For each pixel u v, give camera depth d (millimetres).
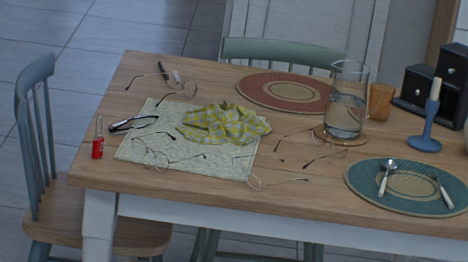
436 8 4757
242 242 3711
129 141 2516
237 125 2613
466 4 4341
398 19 4835
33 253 2723
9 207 3707
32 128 2793
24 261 3383
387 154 2669
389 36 4867
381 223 2335
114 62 5259
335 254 3720
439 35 4598
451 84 2886
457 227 2333
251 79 3037
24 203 3752
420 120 2929
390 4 4810
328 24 4862
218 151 2533
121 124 2551
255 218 2393
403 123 2889
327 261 3665
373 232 2394
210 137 2566
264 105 2855
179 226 3757
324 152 2625
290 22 4866
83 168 2354
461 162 2686
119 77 2920
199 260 3228
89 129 2559
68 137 4339
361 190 2432
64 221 2737
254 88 2968
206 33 5905
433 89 2695
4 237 3507
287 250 3701
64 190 2901
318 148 2644
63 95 4760
